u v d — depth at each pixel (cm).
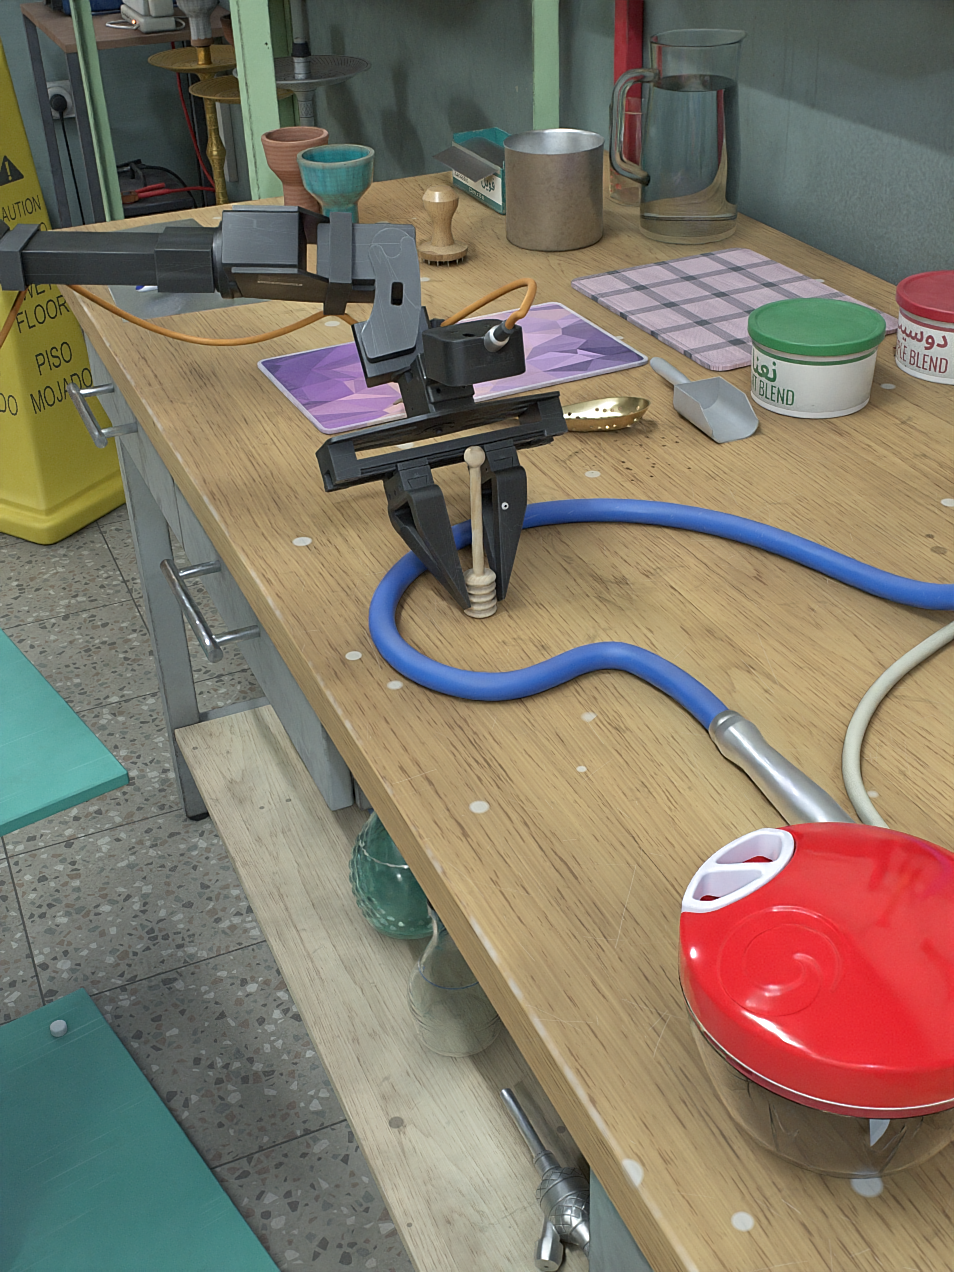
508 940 66.3
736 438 110.2
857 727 77.7
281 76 216.2
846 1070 49.2
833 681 82.9
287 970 154.2
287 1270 142.4
